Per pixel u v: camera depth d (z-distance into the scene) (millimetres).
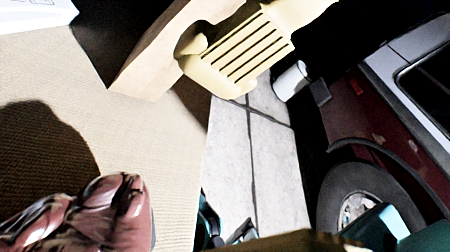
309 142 1766
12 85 159
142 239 118
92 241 106
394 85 1238
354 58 4137
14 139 140
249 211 920
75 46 215
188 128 247
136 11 324
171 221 173
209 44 64
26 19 183
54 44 201
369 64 1451
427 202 886
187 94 283
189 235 175
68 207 113
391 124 1115
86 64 211
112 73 224
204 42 63
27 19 184
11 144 138
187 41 62
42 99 166
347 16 9300
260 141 1304
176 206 183
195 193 202
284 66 2682
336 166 1210
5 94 152
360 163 1132
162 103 244
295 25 75
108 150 175
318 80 1670
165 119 233
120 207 123
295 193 1213
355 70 1497
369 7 15691
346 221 1038
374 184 1034
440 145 931
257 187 1042
